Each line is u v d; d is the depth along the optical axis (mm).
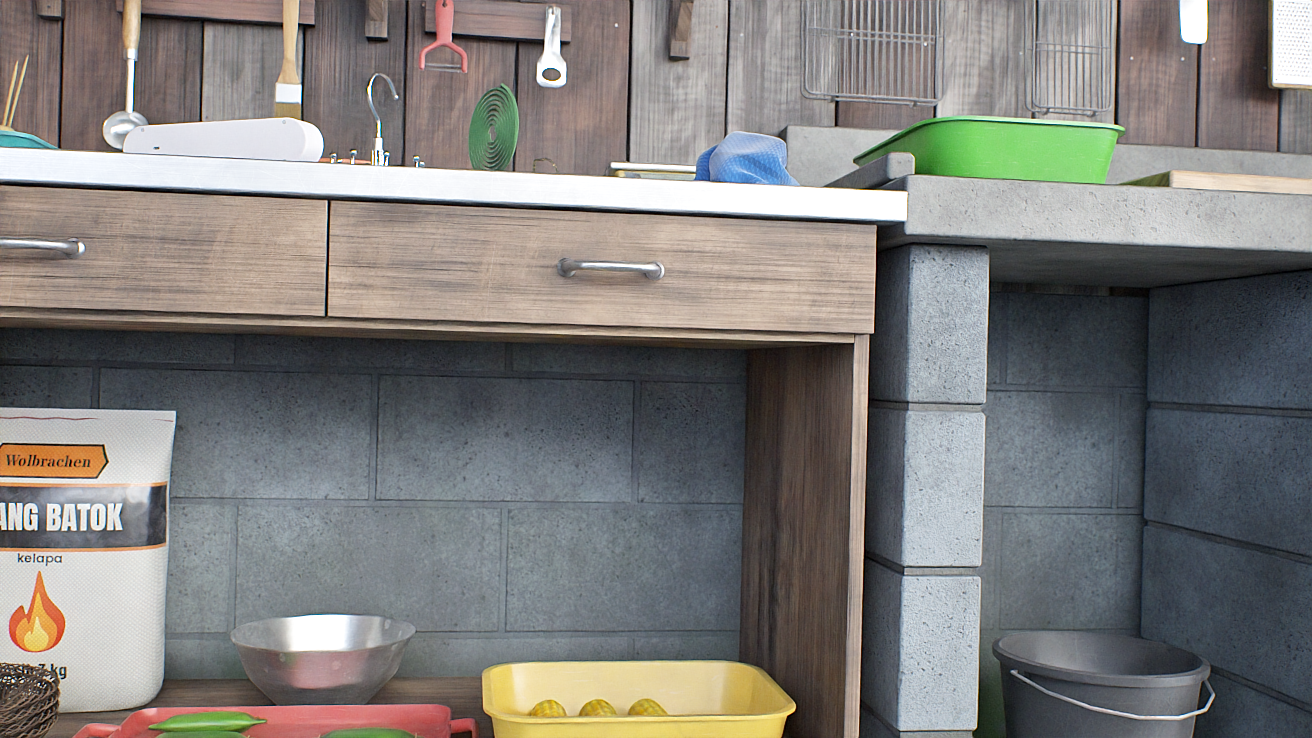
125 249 1268
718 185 1346
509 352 1894
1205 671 1568
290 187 1280
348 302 1301
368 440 1863
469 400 1885
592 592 1913
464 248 1318
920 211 1378
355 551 1861
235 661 1836
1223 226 1432
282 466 1845
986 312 1455
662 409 1929
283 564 1846
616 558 1919
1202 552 1851
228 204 1283
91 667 1630
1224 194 1432
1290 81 2014
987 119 1470
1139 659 1741
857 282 1381
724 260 1359
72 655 1622
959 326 1448
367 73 1863
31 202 1255
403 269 1309
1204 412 1860
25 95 1793
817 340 1395
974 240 1408
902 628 1441
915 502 1441
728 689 1646
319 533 1853
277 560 1845
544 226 1330
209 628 1831
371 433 1864
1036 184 1398
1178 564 1913
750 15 1948
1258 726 1710
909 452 1440
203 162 1268
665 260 1350
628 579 1922
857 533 1403
